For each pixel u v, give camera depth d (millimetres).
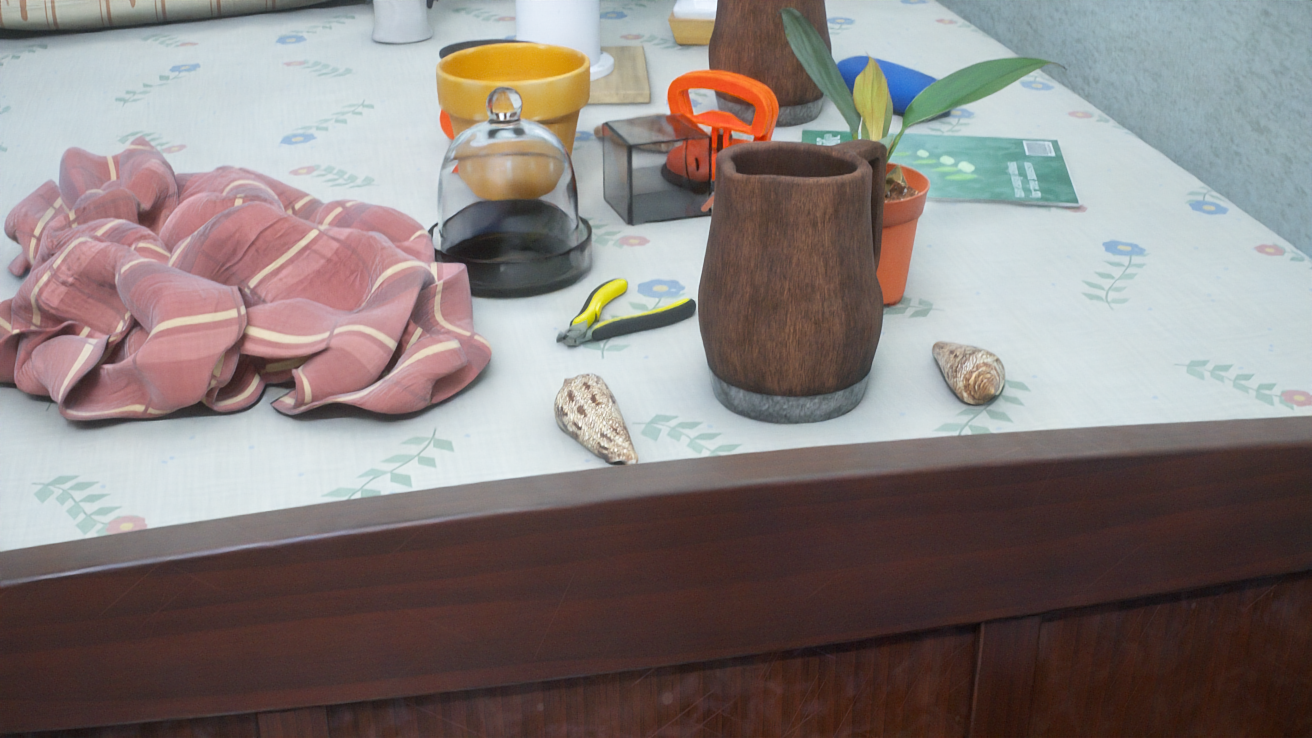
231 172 1460
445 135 1850
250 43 2221
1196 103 1898
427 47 2181
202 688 1027
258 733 1057
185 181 1497
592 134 1841
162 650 1011
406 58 2136
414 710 1082
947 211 1631
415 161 1772
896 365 1331
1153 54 1985
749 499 1054
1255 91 1768
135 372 1221
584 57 1629
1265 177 1769
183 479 1168
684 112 1721
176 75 2100
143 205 1408
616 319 1379
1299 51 1672
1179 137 1947
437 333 1310
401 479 1172
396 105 1951
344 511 1025
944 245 1551
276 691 1039
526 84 1554
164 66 2134
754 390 1232
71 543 1006
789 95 1842
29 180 1782
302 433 1230
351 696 1052
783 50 1816
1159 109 1988
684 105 1721
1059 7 2224
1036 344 1360
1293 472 1141
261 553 998
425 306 1310
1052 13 2247
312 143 1842
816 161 1257
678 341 1371
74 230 1346
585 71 1598
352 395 1234
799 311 1195
